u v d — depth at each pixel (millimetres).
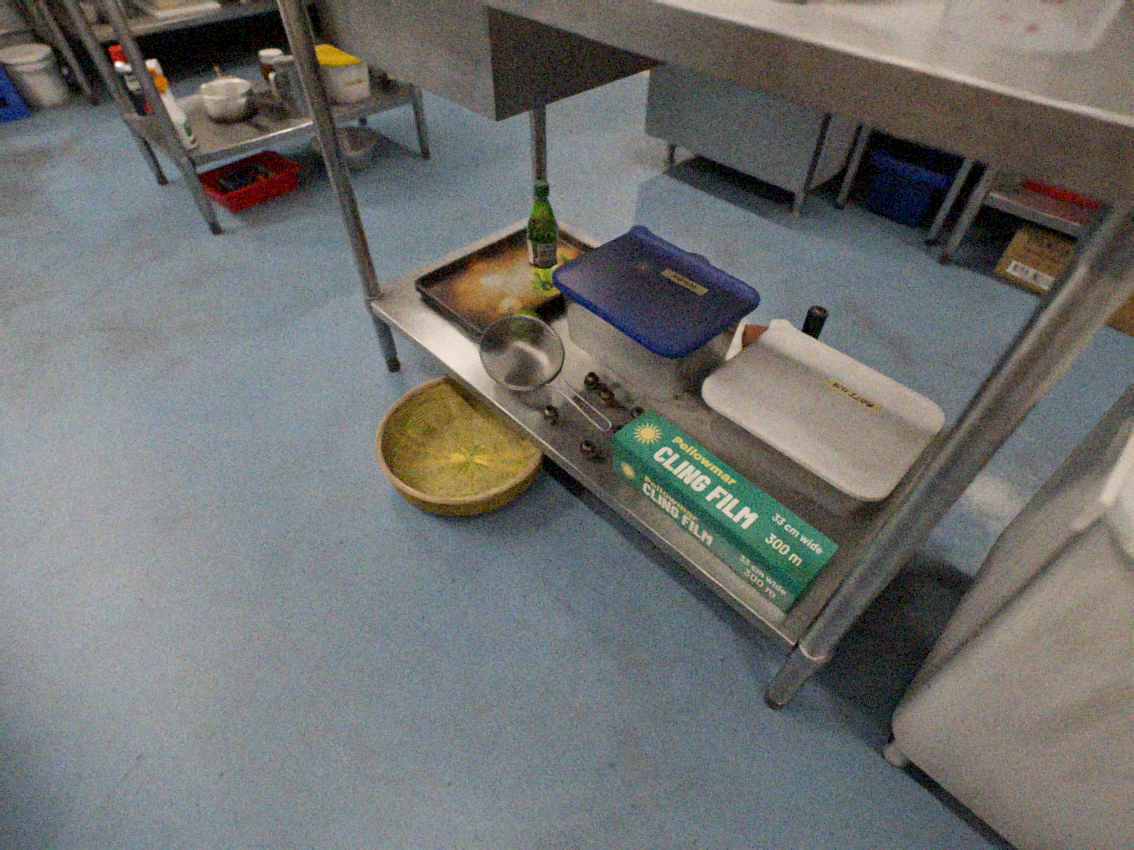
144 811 852
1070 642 516
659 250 1192
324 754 905
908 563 1145
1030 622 550
